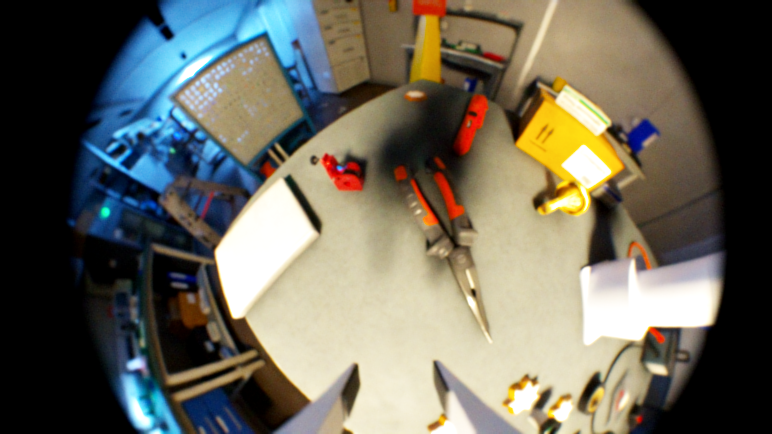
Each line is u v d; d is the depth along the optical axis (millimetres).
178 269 592
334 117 1588
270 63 451
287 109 784
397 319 142
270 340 128
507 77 926
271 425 398
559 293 131
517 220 174
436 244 145
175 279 490
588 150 122
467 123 214
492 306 139
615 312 63
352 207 190
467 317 137
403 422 91
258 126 687
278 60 465
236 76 354
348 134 248
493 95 1160
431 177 201
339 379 52
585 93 477
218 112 402
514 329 125
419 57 712
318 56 1201
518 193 189
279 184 190
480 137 235
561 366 90
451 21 690
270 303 147
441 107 277
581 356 86
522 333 122
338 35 995
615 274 81
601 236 150
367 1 689
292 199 178
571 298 125
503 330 127
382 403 103
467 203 185
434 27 489
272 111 702
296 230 161
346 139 242
